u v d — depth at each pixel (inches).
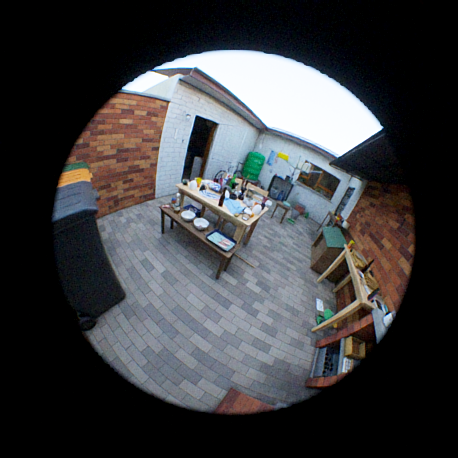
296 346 39.86
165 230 75.91
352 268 46.94
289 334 44.78
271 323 48.45
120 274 43.12
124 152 55.64
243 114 116.32
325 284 78.04
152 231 71.30
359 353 21.47
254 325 46.32
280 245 101.39
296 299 62.47
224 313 47.92
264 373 29.20
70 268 13.81
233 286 60.34
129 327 29.14
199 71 41.13
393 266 31.51
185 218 56.95
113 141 44.55
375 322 19.49
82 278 17.56
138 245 59.52
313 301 63.33
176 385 19.70
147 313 36.64
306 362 33.05
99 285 23.61
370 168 50.67
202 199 59.84
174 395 16.44
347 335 28.13
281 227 128.49
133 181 74.27
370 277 40.30
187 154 196.34
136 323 31.64
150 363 22.68
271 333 44.34
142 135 58.84
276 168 194.58
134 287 42.15
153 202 96.38
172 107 60.58
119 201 71.44
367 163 48.80
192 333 37.29
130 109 39.53
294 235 123.90
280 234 115.98
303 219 176.12
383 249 43.63
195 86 57.93
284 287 67.82
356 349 22.63
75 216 12.64
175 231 78.24
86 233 16.43
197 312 44.86
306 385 23.18
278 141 172.78
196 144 217.49
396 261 30.53
